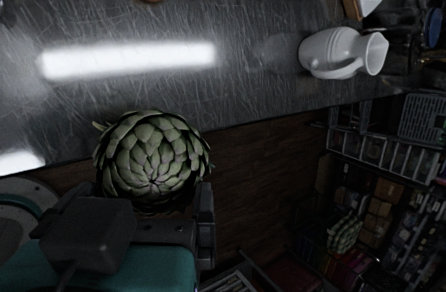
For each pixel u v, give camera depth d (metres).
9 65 0.205
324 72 0.334
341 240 1.753
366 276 1.704
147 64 0.289
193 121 0.355
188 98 0.338
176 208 0.195
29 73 0.218
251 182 1.846
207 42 0.323
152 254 0.099
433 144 1.303
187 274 0.092
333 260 1.946
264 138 1.761
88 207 0.100
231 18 0.330
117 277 0.086
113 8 0.243
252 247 2.193
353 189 2.085
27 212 0.896
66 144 0.264
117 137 0.161
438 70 1.221
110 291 0.080
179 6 0.283
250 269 1.924
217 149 1.552
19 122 0.227
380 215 1.875
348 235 1.751
